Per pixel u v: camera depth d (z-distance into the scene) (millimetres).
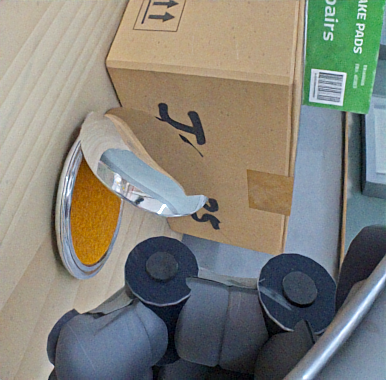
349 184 397
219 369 73
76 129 215
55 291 208
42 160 189
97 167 177
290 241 401
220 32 217
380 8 244
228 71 203
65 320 64
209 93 218
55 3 186
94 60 226
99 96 235
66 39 198
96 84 230
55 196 201
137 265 69
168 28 231
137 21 242
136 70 227
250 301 62
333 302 59
